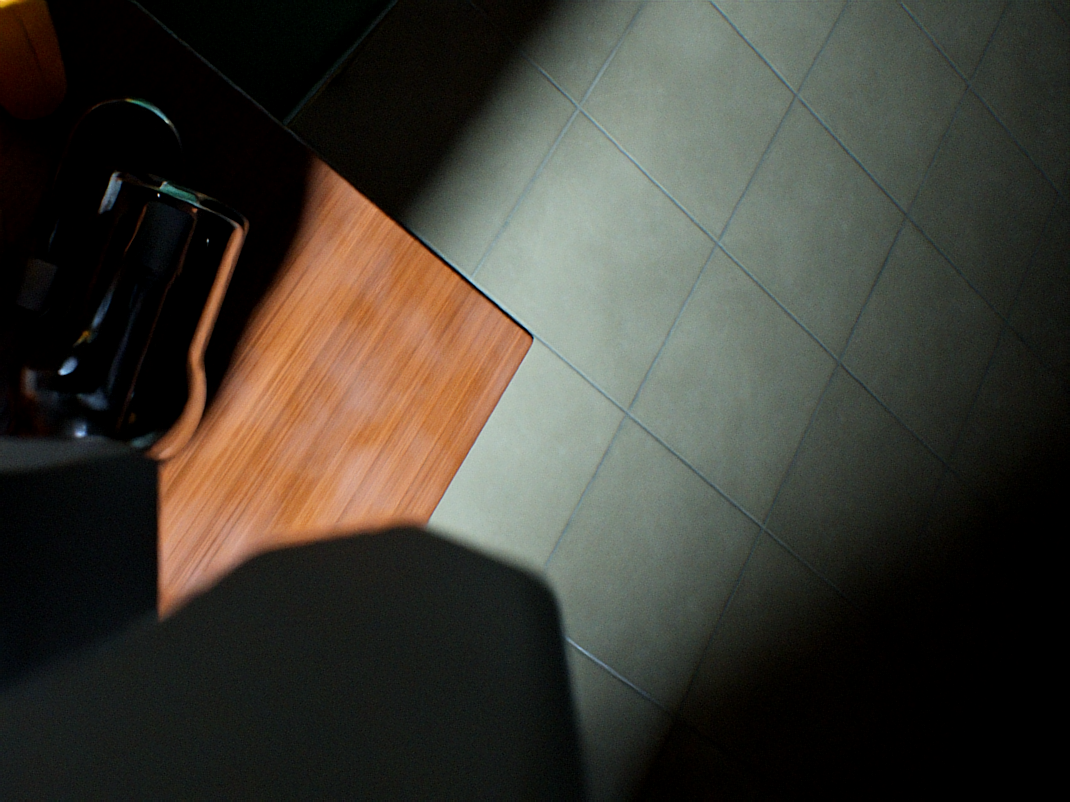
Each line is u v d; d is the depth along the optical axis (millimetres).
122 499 85
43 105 292
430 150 1216
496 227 1253
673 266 1386
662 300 1372
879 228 1593
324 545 57
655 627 1328
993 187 1736
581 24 1339
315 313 351
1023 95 1793
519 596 54
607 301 1327
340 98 1164
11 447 79
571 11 1333
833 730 1467
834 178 1552
